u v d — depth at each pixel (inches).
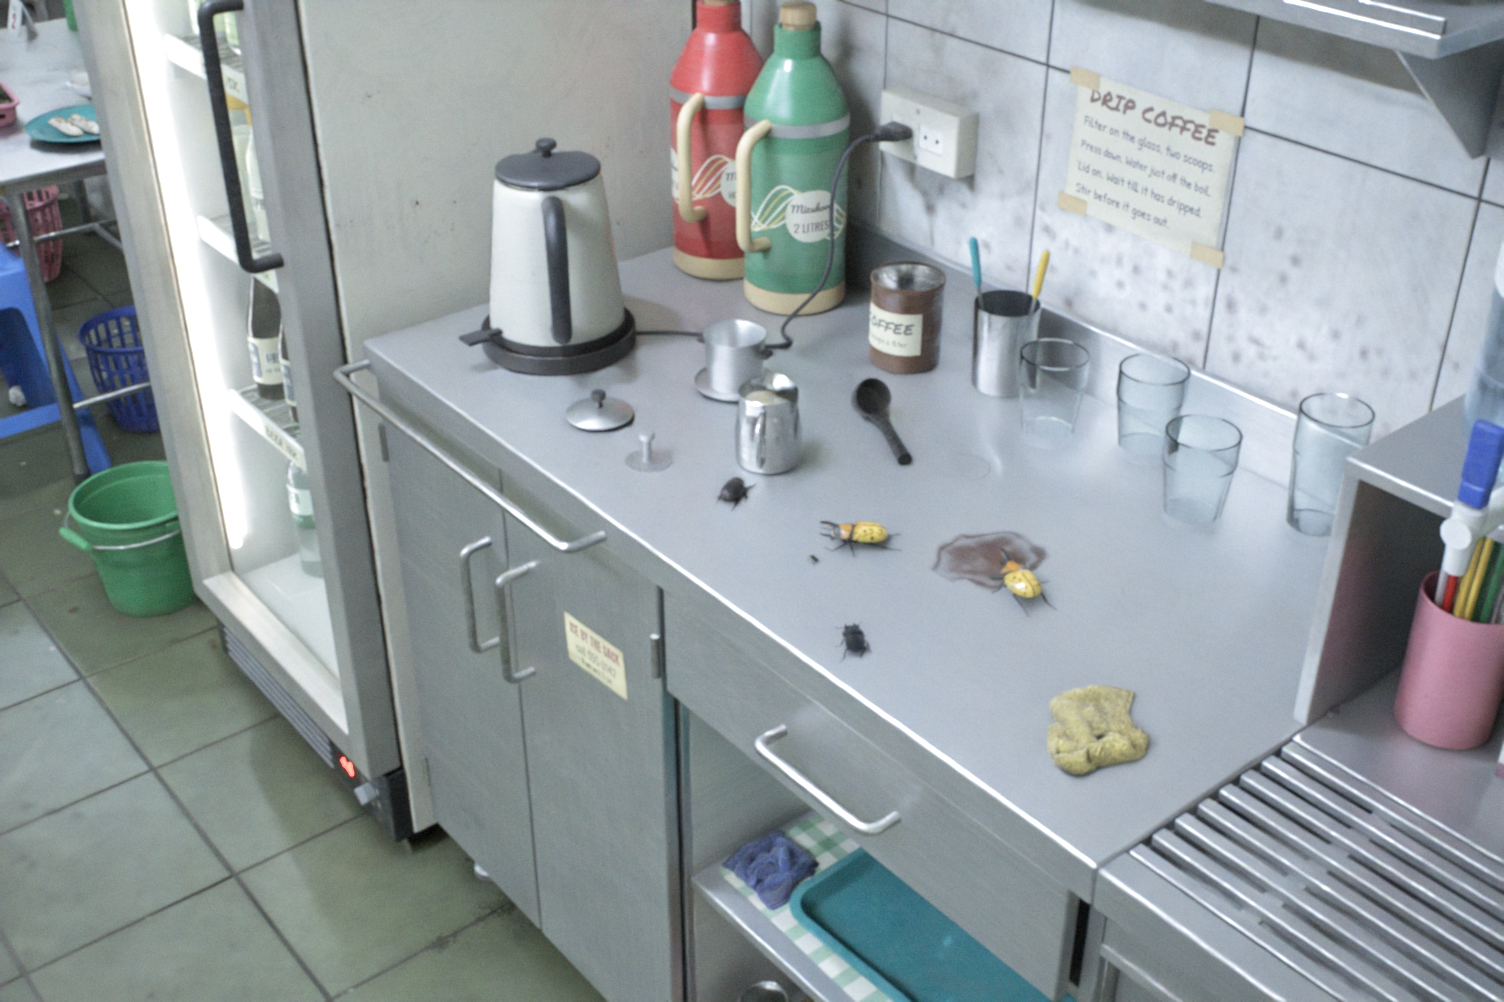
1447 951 48.81
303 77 73.47
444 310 83.07
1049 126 71.25
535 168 72.79
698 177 81.49
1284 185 63.05
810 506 65.64
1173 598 60.26
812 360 76.51
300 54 72.97
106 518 119.22
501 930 92.19
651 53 84.78
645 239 89.42
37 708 108.79
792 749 60.38
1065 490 66.69
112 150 91.53
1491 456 41.15
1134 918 47.94
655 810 70.84
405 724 92.47
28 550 124.86
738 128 80.16
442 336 78.62
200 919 92.88
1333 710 54.54
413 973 89.55
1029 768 52.31
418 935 91.88
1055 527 64.34
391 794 93.93
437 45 76.94
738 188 75.94
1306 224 62.86
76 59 142.63
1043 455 69.08
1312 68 60.50
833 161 77.18
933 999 66.75
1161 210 67.92
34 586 120.81
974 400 73.20
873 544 62.75
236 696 109.89
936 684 55.95
